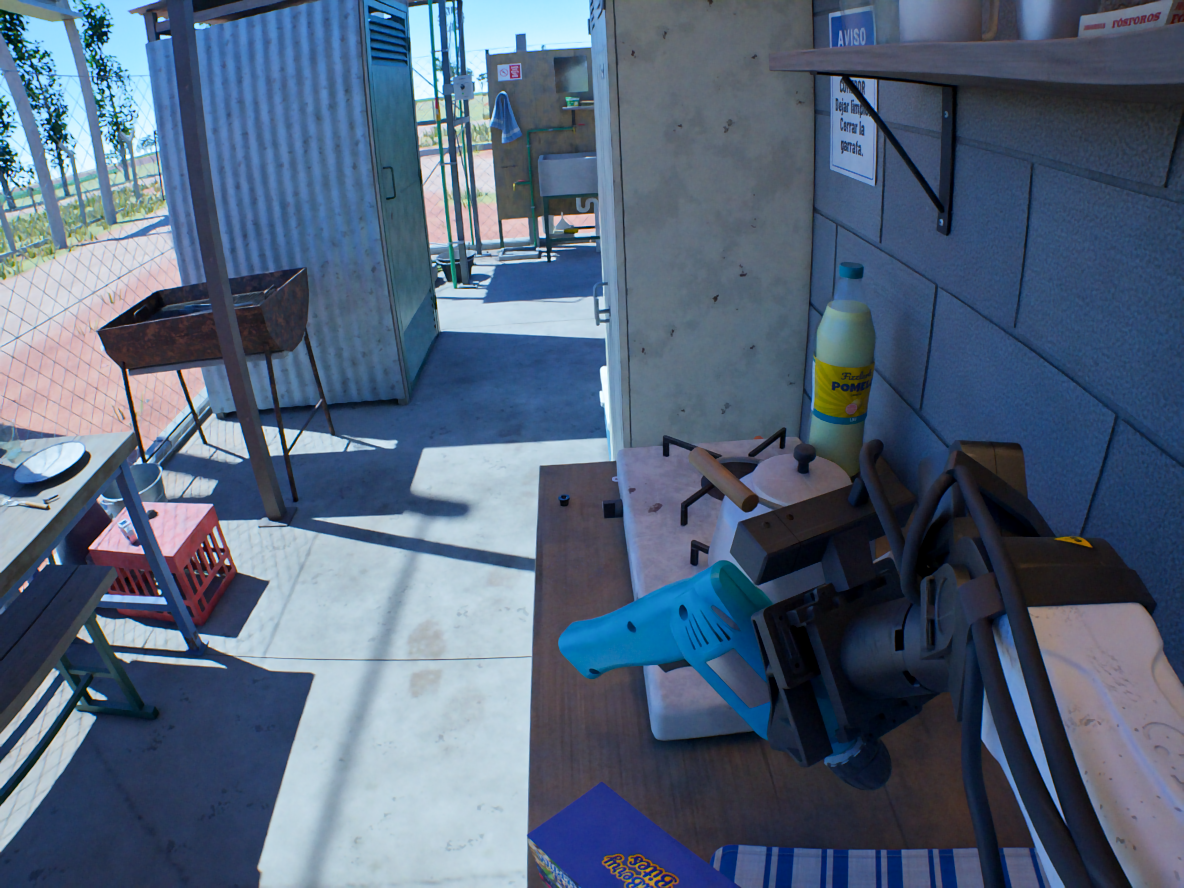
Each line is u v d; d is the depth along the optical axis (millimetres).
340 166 2954
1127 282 505
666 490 943
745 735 659
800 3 1167
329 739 1675
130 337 2411
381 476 2892
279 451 3130
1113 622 194
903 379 1029
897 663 337
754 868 518
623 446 1589
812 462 667
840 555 394
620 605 849
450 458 3003
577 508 1042
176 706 1731
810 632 390
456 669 1918
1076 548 238
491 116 5760
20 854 1284
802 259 1408
